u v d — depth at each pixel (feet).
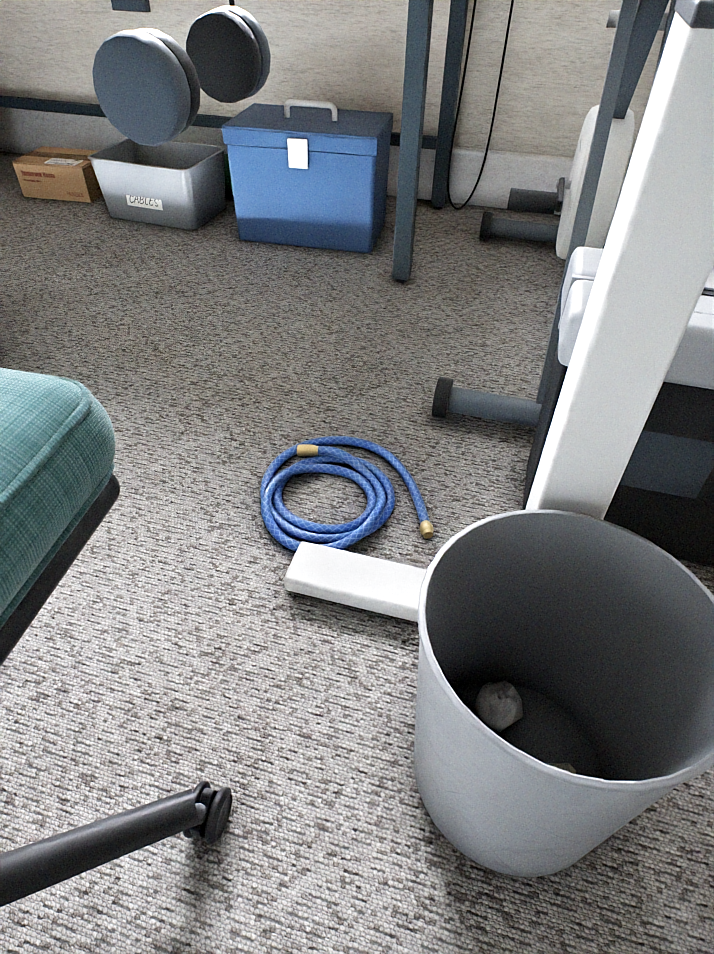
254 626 2.478
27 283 4.660
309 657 2.380
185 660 2.361
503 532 1.778
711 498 2.487
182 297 4.539
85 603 2.545
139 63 1.398
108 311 4.364
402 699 2.260
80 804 1.978
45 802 1.980
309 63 5.676
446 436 3.395
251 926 1.749
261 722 2.187
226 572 2.676
